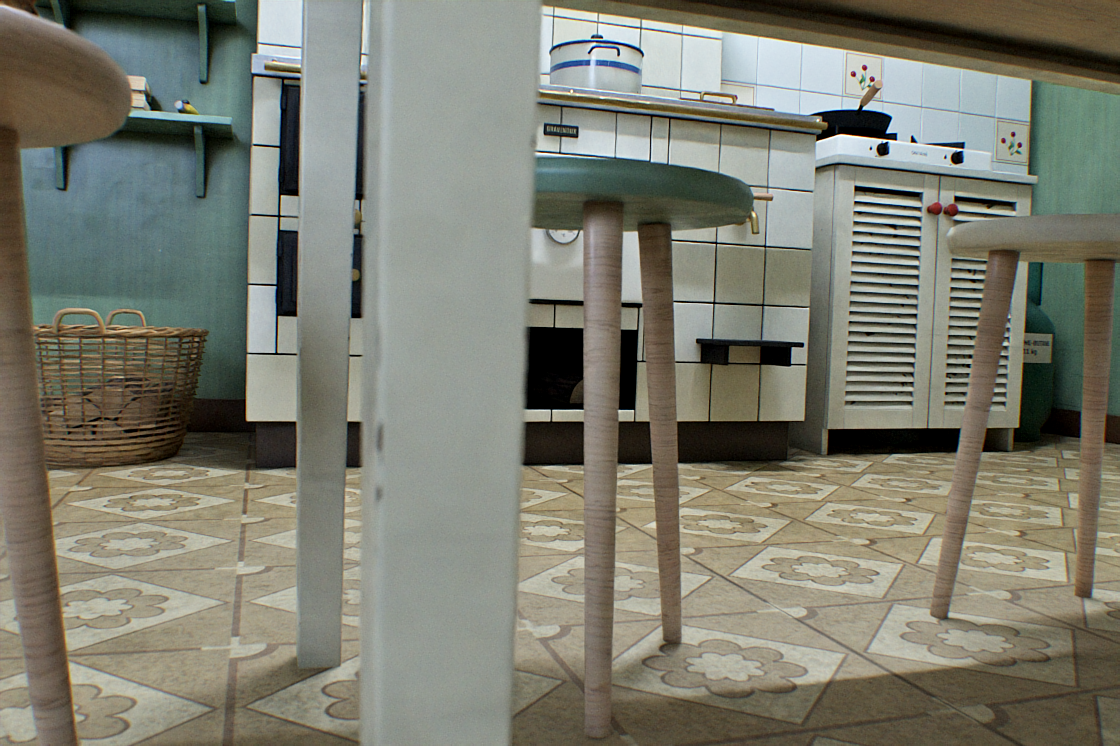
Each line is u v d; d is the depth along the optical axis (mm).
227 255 2504
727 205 773
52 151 2357
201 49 2404
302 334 840
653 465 951
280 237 1913
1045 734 760
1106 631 1035
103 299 2416
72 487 1673
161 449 2005
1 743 679
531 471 2052
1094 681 881
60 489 1650
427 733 285
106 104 453
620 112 2129
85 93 431
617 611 1071
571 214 859
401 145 270
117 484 1720
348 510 1574
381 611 278
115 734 706
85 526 1380
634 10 925
